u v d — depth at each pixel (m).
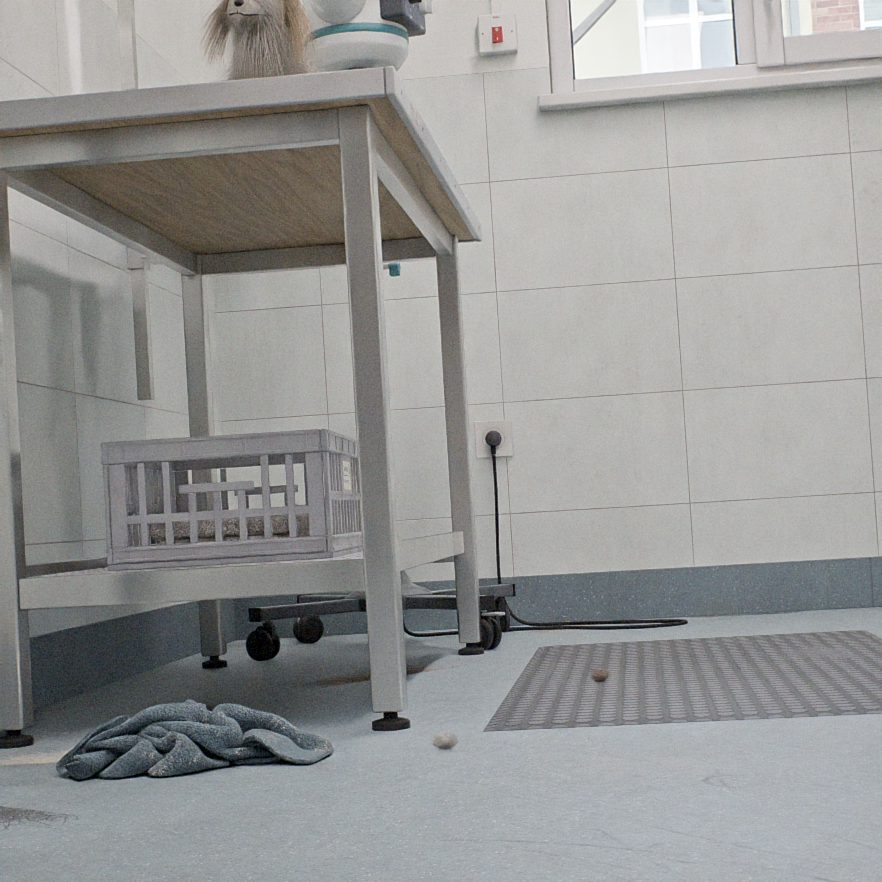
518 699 2.249
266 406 3.815
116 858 1.337
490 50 3.756
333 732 2.049
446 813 1.450
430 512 3.764
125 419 3.094
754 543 3.682
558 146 3.761
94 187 2.467
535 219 3.761
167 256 2.920
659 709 2.043
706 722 1.937
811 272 3.689
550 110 3.763
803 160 3.700
